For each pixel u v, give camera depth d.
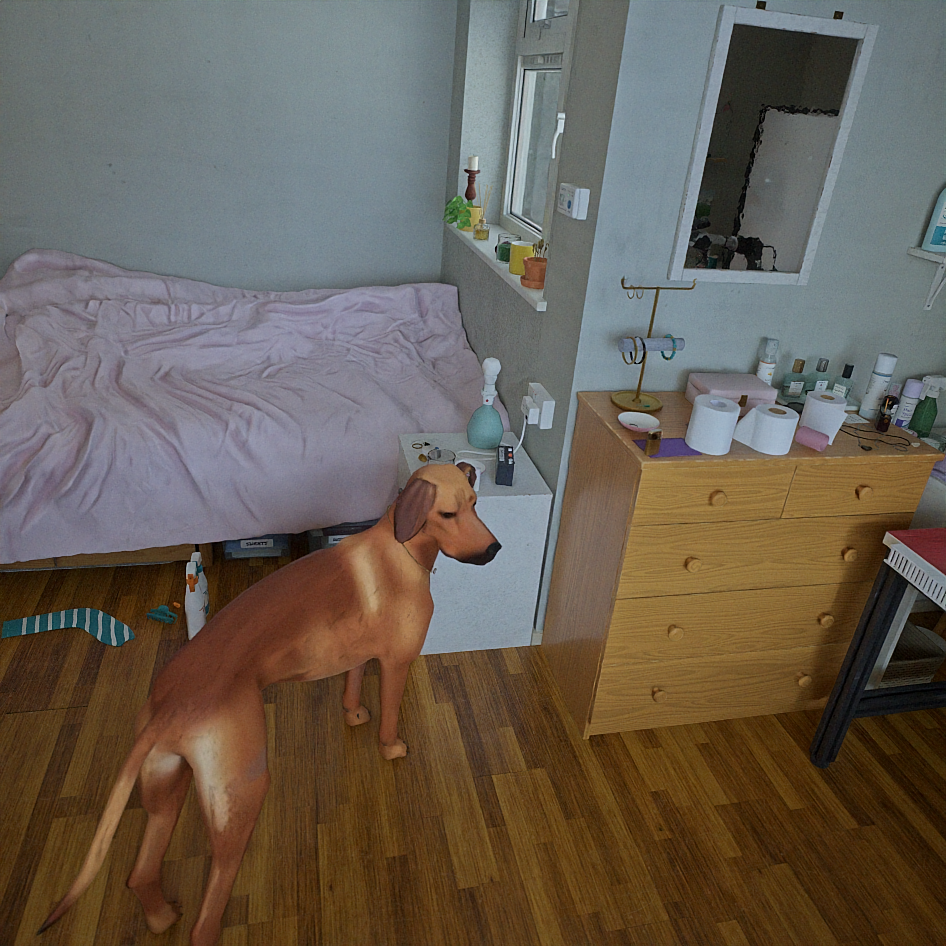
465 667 2.258
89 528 2.333
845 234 1.972
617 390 2.034
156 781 1.353
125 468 2.290
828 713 1.966
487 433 2.315
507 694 2.171
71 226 3.249
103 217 3.261
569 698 2.134
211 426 2.368
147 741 1.247
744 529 1.797
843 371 2.052
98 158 3.156
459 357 3.029
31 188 3.152
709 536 1.783
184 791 1.457
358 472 2.458
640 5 1.614
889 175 1.923
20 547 2.265
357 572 1.606
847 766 2.035
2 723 1.926
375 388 2.678
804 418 1.879
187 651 1.346
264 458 2.380
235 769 1.313
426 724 2.043
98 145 3.135
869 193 1.933
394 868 1.660
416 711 2.083
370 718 2.046
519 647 2.360
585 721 2.018
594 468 1.911
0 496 2.217
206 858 1.644
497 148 3.234
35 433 2.249
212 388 2.623
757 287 1.986
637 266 1.884
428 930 1.545
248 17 3.048
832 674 2.120
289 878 1.619
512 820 1.796
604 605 1.872
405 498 1.578
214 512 2.417
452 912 1.583
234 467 2.381
